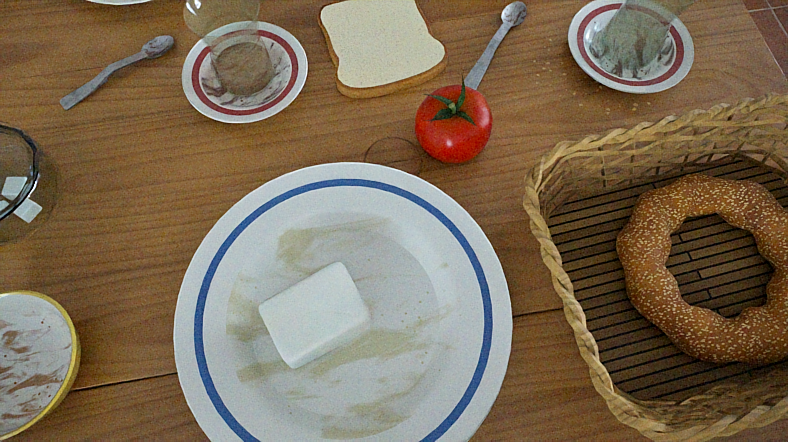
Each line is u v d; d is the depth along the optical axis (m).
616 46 0.529
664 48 0.523
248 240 0.436
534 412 0.400
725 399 0.370
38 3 0.564
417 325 0.422
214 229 0.435
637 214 0.431
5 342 0.415
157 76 0.525
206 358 0.398
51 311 0.413
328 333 0.386
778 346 0.388
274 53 0.525
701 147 0.450
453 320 0.414
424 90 0.516
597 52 0.526
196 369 0.393
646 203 0.431
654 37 0.531
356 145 0.493
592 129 0.497
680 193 0.431
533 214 0.389
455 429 0.375
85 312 0.433
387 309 0.427
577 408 0.401
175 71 0.528
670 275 0.407
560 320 0.427
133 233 0.460
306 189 0.451
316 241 0.450
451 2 0.560
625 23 0.539
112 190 0.476
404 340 0.417
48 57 0.536
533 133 0.496
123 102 0.514
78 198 0.474
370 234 0.452
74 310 0.434
